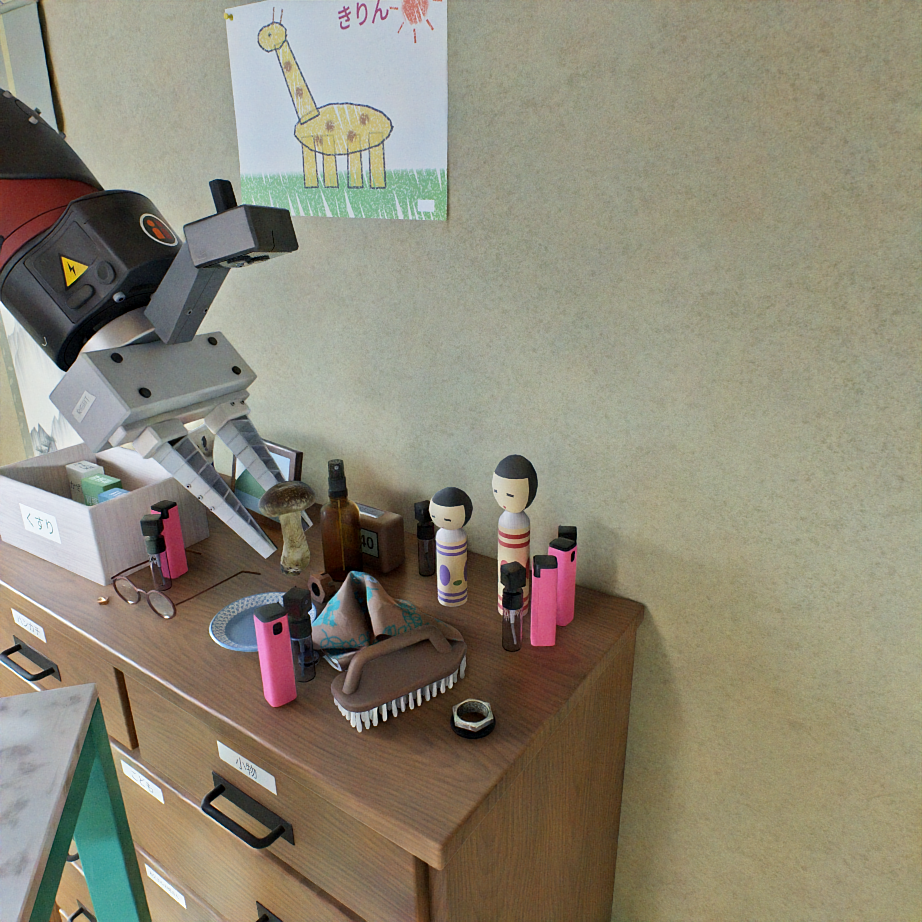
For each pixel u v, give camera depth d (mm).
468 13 776
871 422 665
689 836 929
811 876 842
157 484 955
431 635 700
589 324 801
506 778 613
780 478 729
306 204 993
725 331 718
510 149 795
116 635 809
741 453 744
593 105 728
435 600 874
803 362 684
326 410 1094
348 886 640
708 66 657
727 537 780
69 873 1156
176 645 790
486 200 831
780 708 802
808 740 794
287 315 1082
